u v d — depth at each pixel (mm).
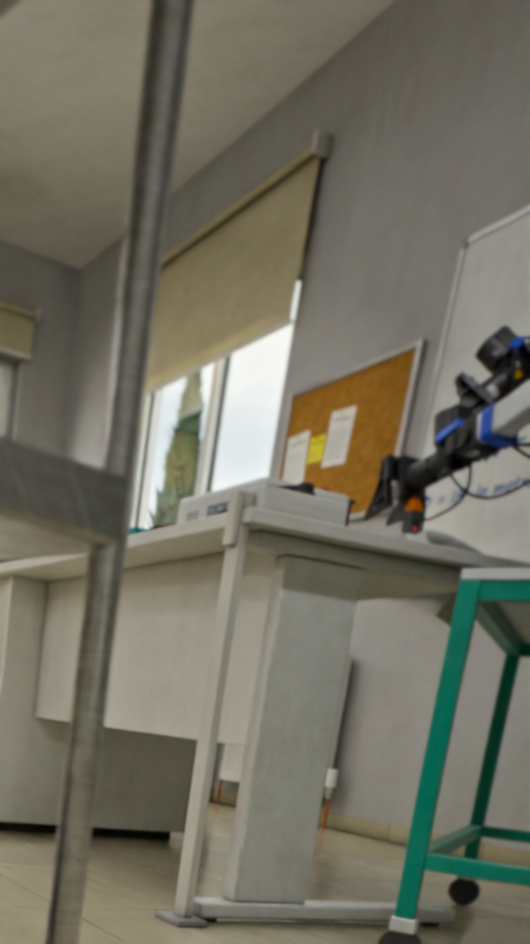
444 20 4118
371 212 4380
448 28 4096
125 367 649
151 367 5861
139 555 2246
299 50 4663
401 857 3523
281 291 4814
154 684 2317
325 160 4667
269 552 1869
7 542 699
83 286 6796
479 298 3820
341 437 4420
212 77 4876
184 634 2209
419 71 4208
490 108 3882
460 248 3941
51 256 6719
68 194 5964
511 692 2465
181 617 2223
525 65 3768
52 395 6919
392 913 2140
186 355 5528
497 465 3686
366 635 4232
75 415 6842
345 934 1994
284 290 4795
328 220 4619
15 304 6709
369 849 3673
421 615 3971
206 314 5372
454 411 2098
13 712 2907
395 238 4244
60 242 6521
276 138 4997
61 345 6883
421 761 3930
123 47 4755
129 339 646
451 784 3796
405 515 2183
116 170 5671
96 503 647
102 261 6561
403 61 4290
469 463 2103
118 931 1770
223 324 5226
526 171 3716
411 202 4183
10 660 2872
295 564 1875
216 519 1862
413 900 1702
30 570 2701
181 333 5585
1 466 598
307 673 1936
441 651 3872
